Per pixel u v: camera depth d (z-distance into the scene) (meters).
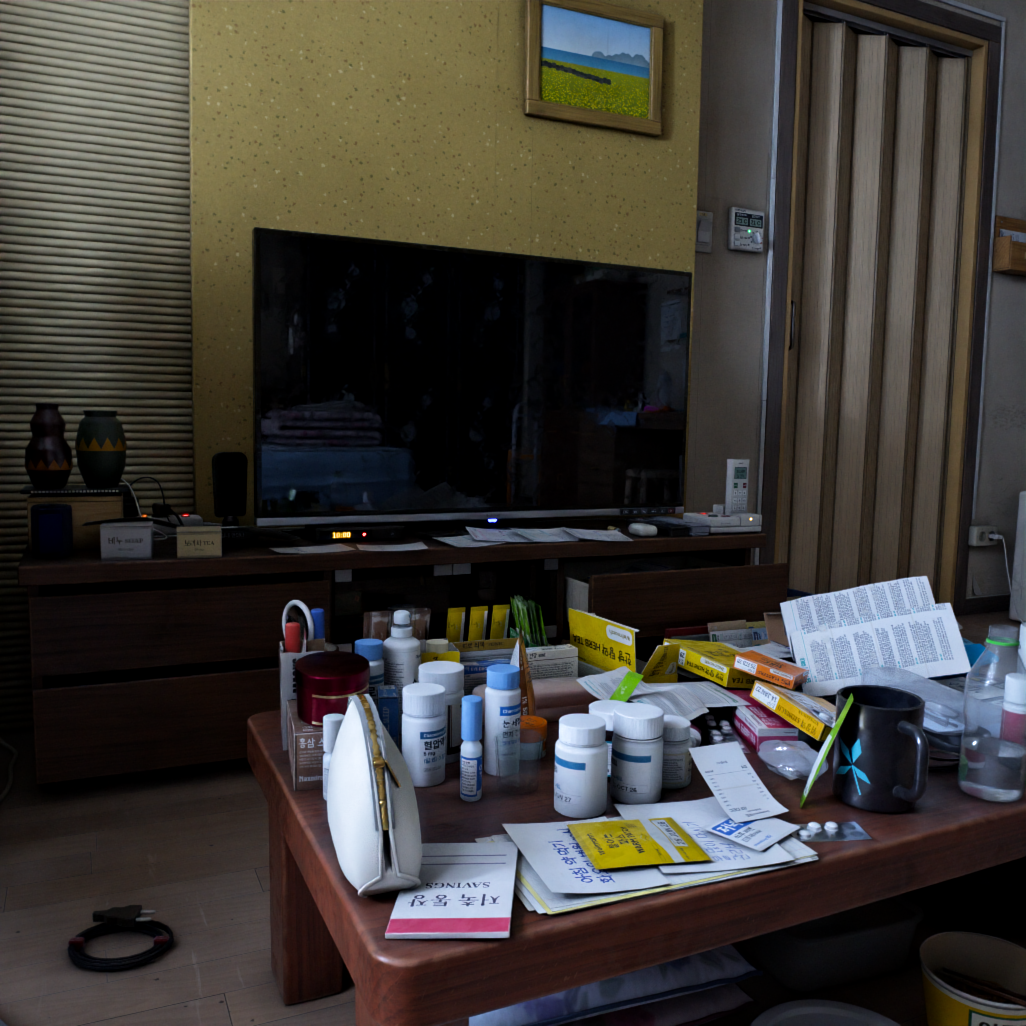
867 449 3.176
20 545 1.940
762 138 2.785
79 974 1.114
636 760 0.872
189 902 1.291
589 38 2.325
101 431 1.745
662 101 2.451
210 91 1.971
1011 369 3.373
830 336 3.053
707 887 0.724
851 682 1.190
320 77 2.066
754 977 1.141
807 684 1.204
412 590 2.263
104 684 1.621
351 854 0.691
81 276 1.937
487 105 2.243
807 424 3.087
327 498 1.913
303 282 1.845
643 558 2.365
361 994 0.654
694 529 2.121
